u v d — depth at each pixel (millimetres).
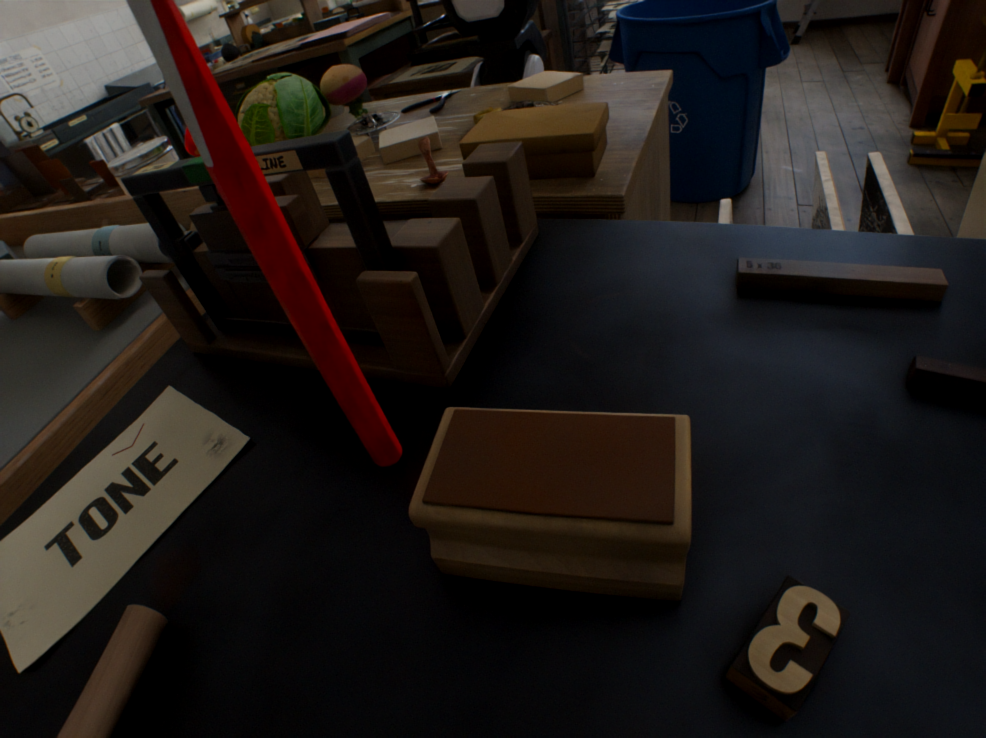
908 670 194
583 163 564
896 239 393
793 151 2405
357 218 317
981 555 217
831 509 252
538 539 224
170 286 422
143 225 603
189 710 245
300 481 345
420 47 2513
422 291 327
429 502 235
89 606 302
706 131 1959
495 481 235
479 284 436
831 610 199
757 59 1781
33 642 287
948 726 178
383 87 2278
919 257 372
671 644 226
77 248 663
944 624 202
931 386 284
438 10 2659
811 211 2003
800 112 2740
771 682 186
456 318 378
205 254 403
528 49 1320
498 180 432
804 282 364
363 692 238
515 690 227
